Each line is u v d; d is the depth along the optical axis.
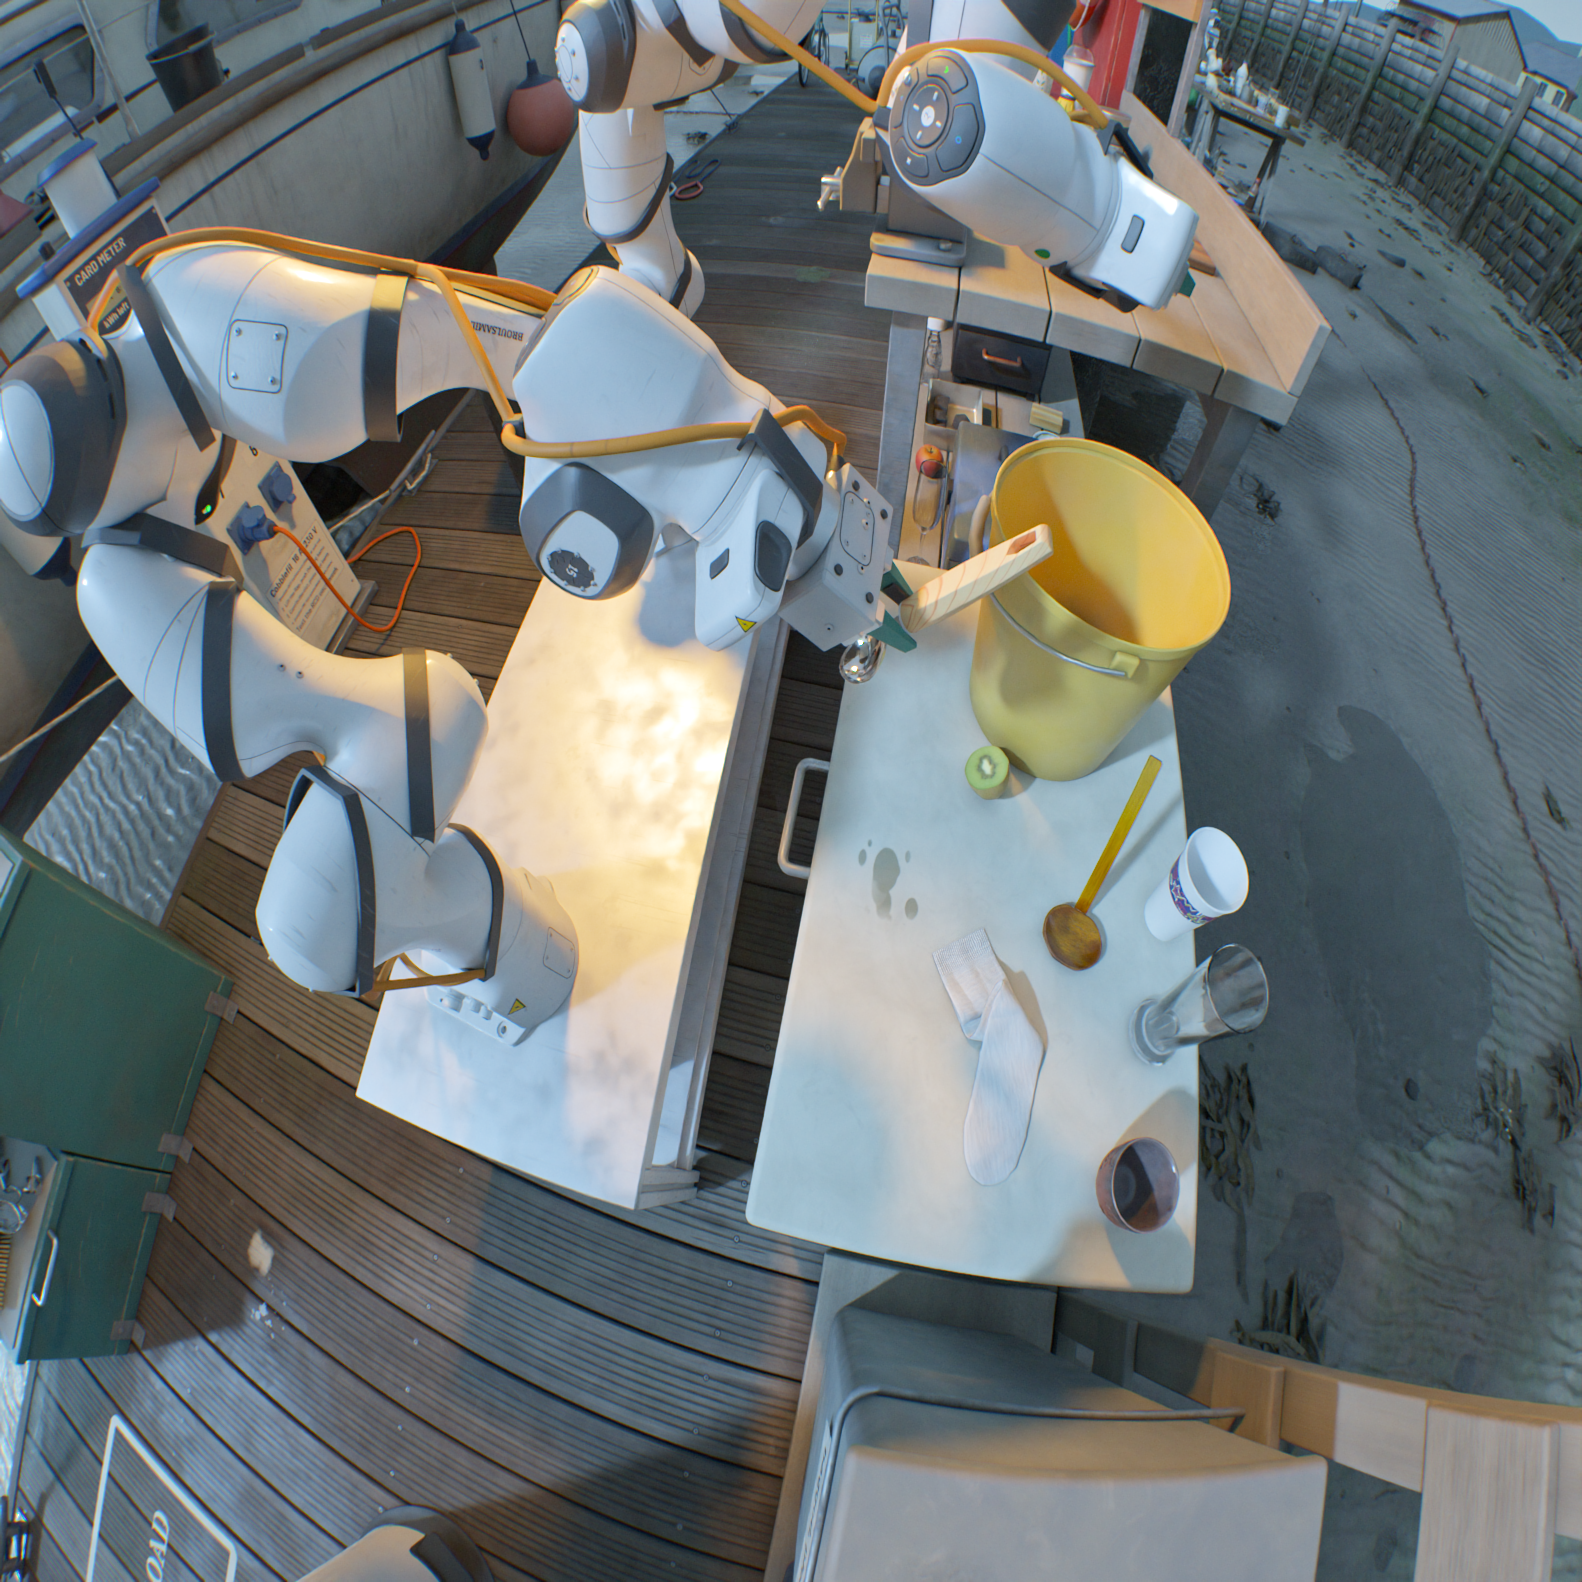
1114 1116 0.556
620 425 0.290
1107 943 0.635
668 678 0.904
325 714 0.374
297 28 1.272
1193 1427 0.374
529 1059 0.667
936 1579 0.260
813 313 2.280
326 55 1.172
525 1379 0.839
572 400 0.281
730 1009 1.128
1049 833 0.694
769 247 2.622
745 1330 0.885
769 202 2.949
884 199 0.676
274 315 0.251
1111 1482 0.279
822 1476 0.463
